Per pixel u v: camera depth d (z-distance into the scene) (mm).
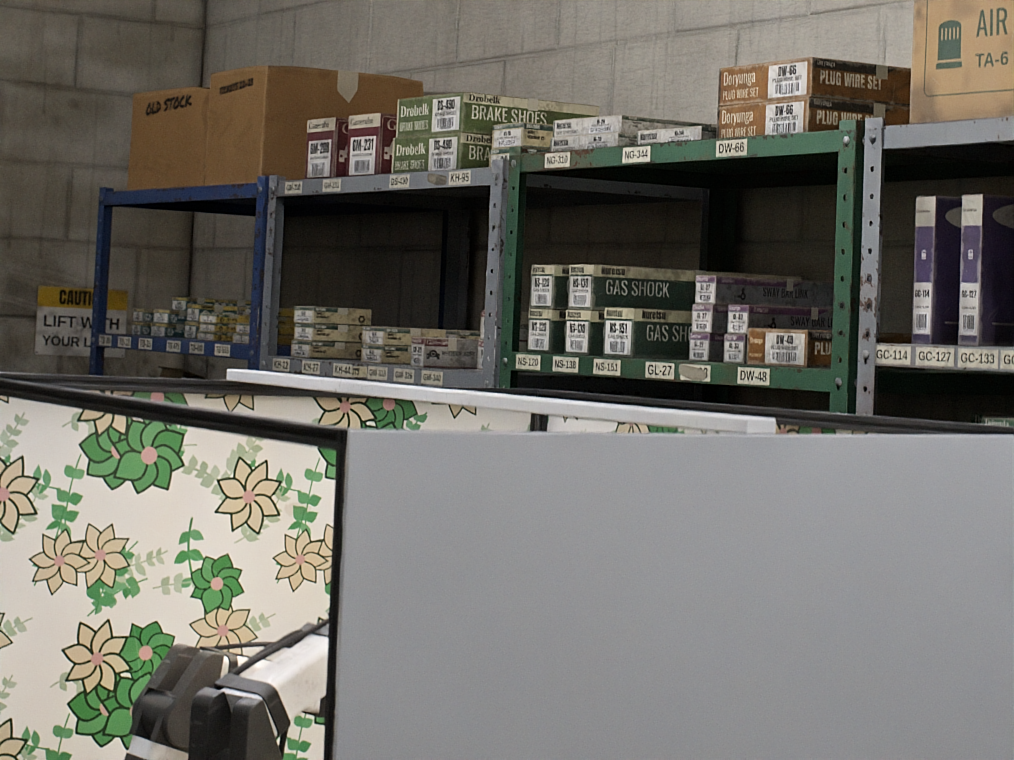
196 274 6121
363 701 1974
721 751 2172
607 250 4535
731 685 2184
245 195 4814
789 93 3437
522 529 2074
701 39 4347
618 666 2117
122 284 6040
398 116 4401
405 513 2012
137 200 5292
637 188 4132
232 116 4996
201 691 2396
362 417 3377
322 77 4933
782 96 3451
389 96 5015
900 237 3830
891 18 3906
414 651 2005
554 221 4701
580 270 3787
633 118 3806
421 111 4332
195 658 2808
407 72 5277
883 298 3849
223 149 5029
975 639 2353
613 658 2115
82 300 5971
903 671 2299
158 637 3177
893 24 3900
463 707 2027
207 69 6190
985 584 2365
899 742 2289
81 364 5957
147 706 2798
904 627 2303
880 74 3464
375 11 5428
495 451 2065
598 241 4562
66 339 5937
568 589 2095
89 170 6012
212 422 2250
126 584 3158
